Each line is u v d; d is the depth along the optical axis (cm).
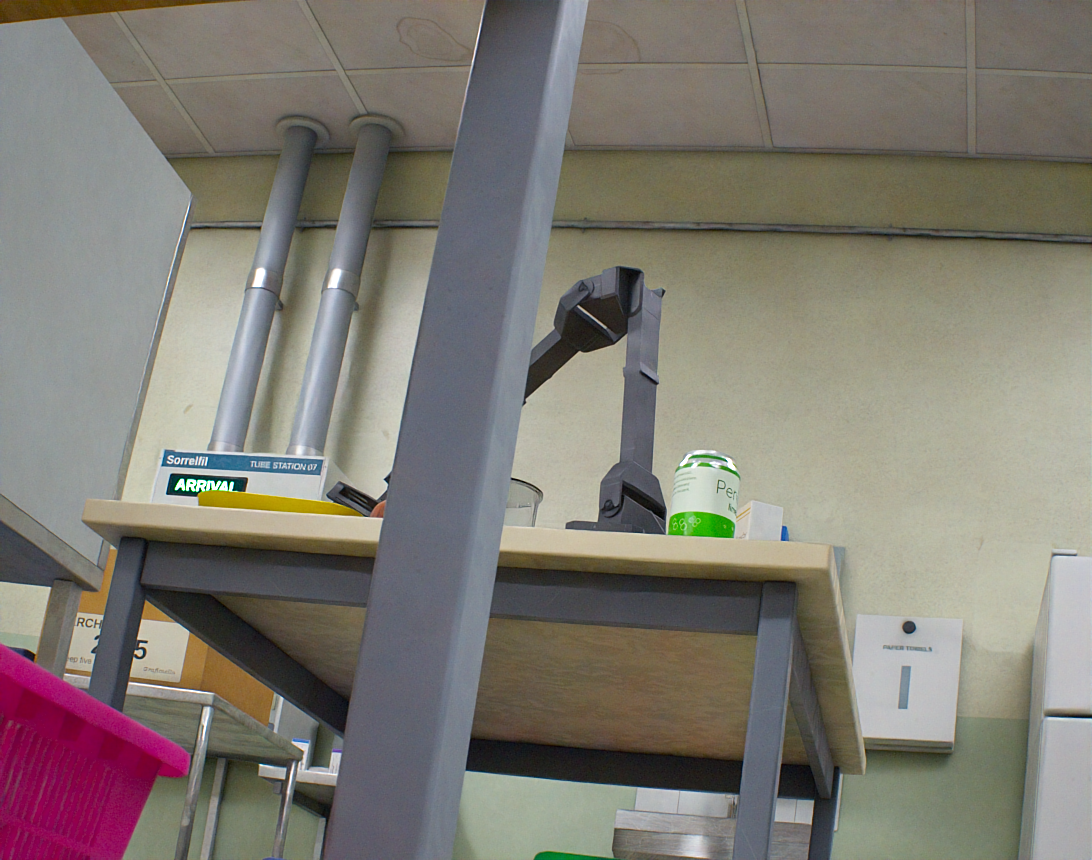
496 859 409.2
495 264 69.1
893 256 454.0
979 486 421.5
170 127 507.4
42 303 220.9
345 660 206.4
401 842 59.8
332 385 458.3
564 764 236.9
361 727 62.0
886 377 439.8
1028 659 400.1
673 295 463.9
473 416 66.4
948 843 385.9
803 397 442.7
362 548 160.4
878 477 428.8
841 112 451.7
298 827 423.6
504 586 158.2
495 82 73.0
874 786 396.0
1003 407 428.8
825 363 445.3
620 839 366.6
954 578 413.1
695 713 207.1
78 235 229.4
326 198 504.1
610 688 200.3
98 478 239.0
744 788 144.4
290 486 434.5
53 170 221.2
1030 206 451.1
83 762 55.4
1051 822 322.3
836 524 426.2
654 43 434.6
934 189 459.9
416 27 441.8
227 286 498.8
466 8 430.7
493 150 71.5
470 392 66.8
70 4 89.6
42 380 222.1
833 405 439.9
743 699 196.9
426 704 61.8
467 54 451.3
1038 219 448.9
